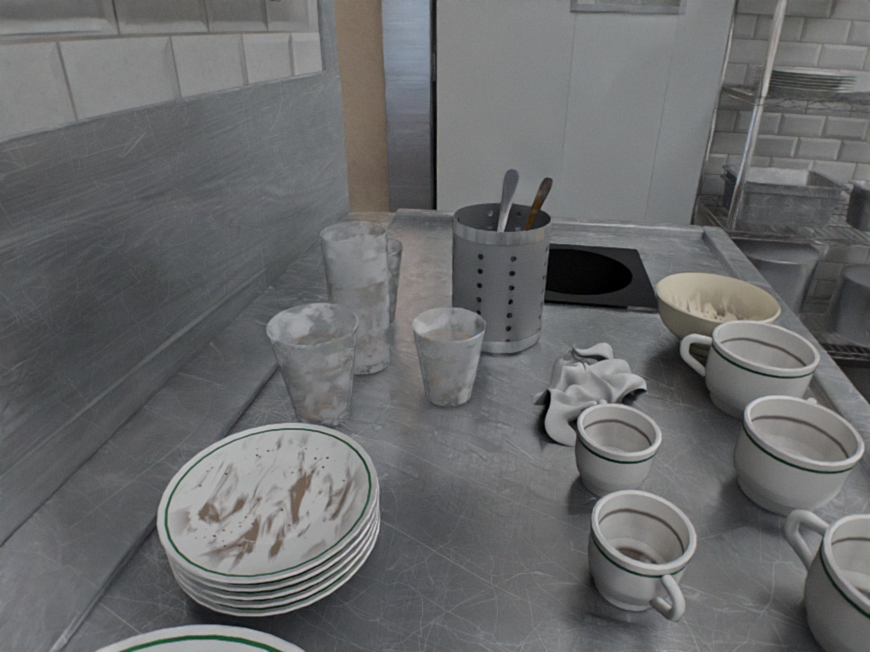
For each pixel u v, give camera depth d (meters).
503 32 1.653
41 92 0.392
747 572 0.356
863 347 2.138
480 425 0.496
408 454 0.463
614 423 0.439
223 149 0.605
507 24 1.640
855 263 1.996
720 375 0.493
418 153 1.907
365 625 0.327
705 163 1.902
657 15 1.575
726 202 1.788
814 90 1.419
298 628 0.325
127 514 0.391
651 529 0.356
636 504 0.354
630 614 0.332
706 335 0.555
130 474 0.428
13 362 0.366
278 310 0.681
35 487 0.391
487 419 0.504
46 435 0.399
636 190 1.834
